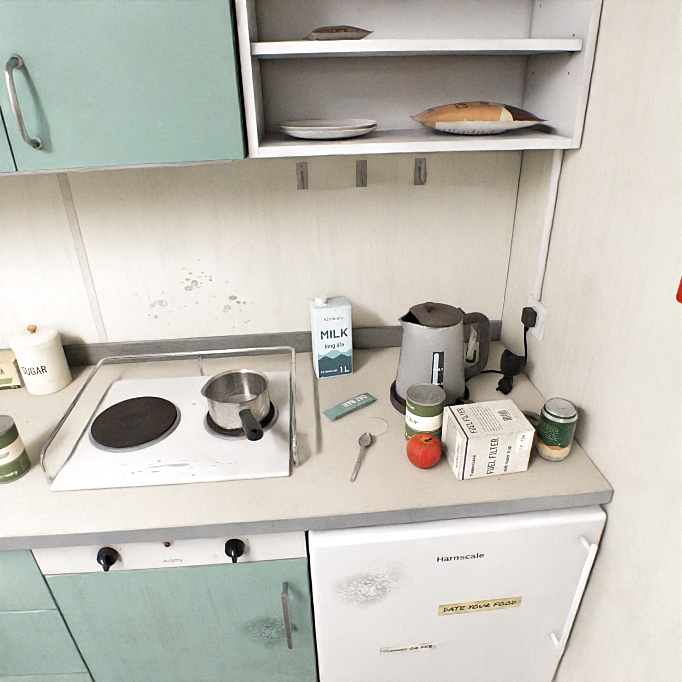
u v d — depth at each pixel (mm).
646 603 832
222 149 887
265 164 1180
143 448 1032
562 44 880
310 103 1111
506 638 1066
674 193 720
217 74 832
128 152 875
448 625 1026
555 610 1035
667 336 755
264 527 880
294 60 1070
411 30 1061
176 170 1170
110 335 1344
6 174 919
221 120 865
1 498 927
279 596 1005
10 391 1256
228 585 978
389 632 1020
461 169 1222
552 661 1126
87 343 1349
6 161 864
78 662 1058
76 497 928
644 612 837
